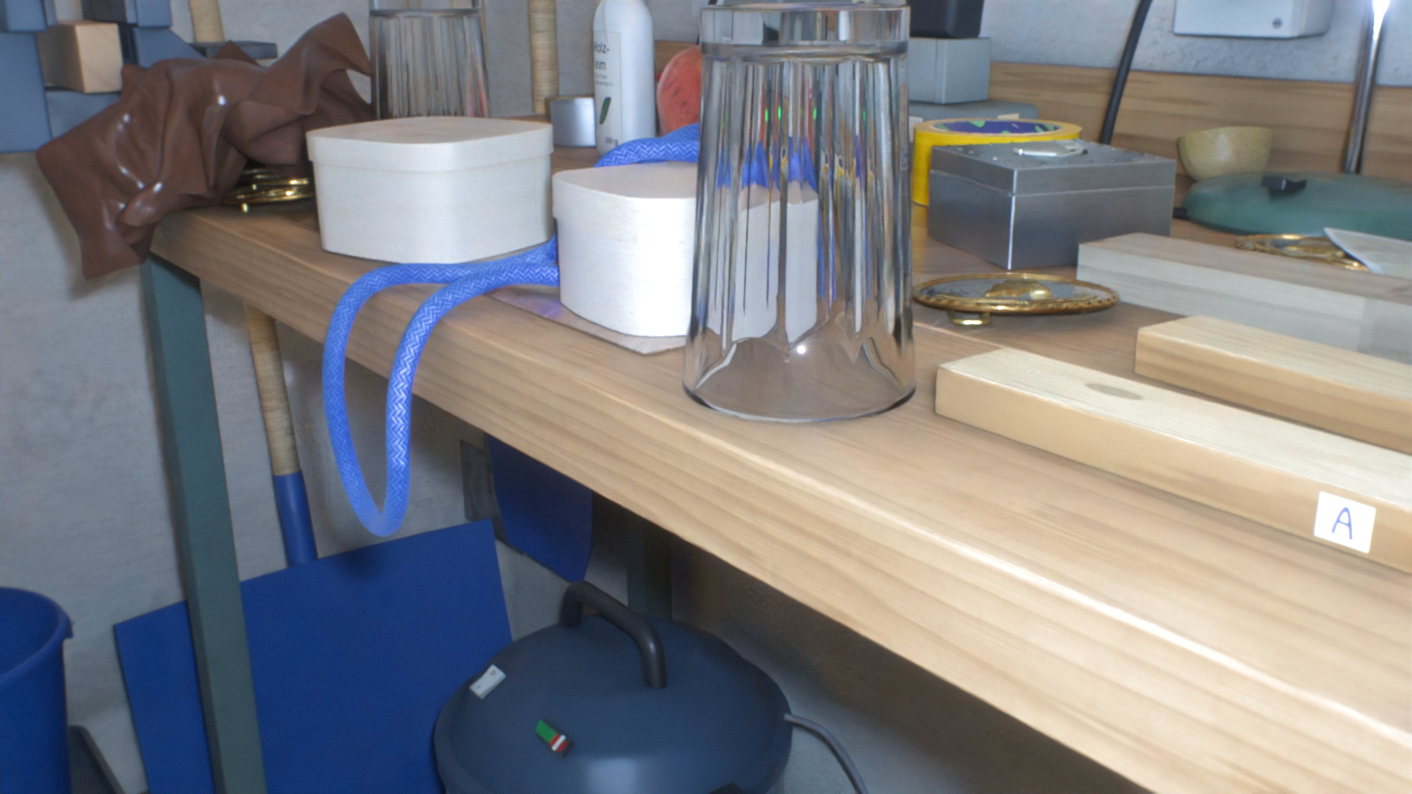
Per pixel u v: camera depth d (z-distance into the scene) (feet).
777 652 4.895
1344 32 2.781
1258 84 2.870
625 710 3.800
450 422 6.202
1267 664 0.921
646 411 1.469
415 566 5.403
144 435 5.324
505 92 5.669
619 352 1.685
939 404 1.431
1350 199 2.330
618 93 3.286
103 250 2.818
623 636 4.146
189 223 2.710
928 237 2.361
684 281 1.717
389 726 5.362
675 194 1.707
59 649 4.431
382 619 5.354
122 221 2.667
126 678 4.679
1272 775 0.917
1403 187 2.417
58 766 4.475
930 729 4.273
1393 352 1.619
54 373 5.052
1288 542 1.115
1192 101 3.003
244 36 5.181
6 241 4.849
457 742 3.973
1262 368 1.429
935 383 1.549
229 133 2.620
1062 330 1.770
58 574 5.249
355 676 5.293
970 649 1.131
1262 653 0.936
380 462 6.027
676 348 1.701
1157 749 0.992
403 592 5.388
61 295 5.001
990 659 1.114
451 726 4.091
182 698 4.839
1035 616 1.063
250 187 3.006
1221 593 1.026
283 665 5.119
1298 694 0.889
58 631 4.409
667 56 4.541
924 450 1.335
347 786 5.252
